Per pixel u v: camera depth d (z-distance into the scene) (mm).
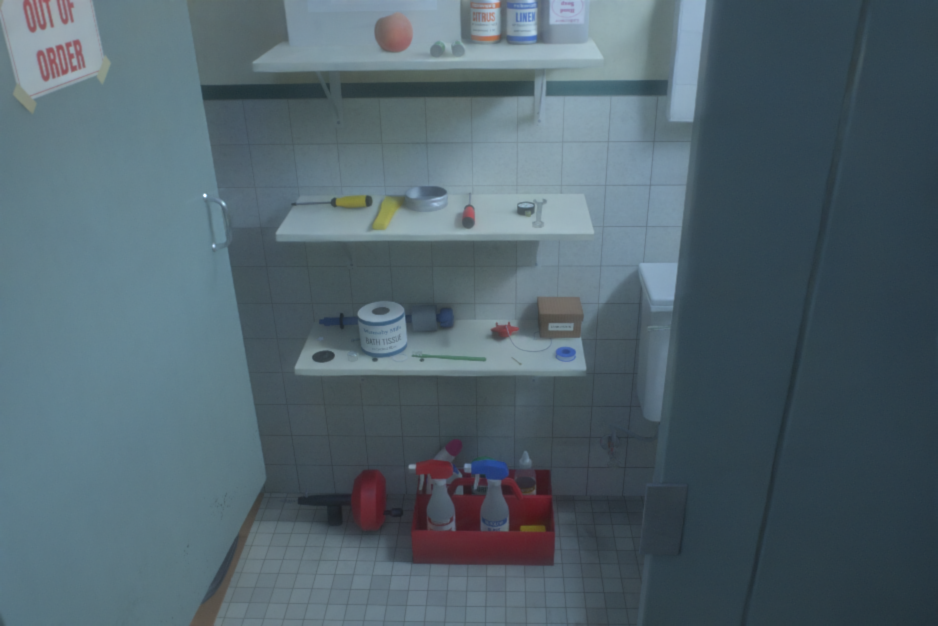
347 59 1624
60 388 1185
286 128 1930
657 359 1961
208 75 1878
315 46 1767
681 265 765
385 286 2118
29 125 1091
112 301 1314
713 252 745
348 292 2129
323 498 2276
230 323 1787
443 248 2062
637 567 2162
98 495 1295
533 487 2272
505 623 2005
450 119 1907
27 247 1099
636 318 2136
